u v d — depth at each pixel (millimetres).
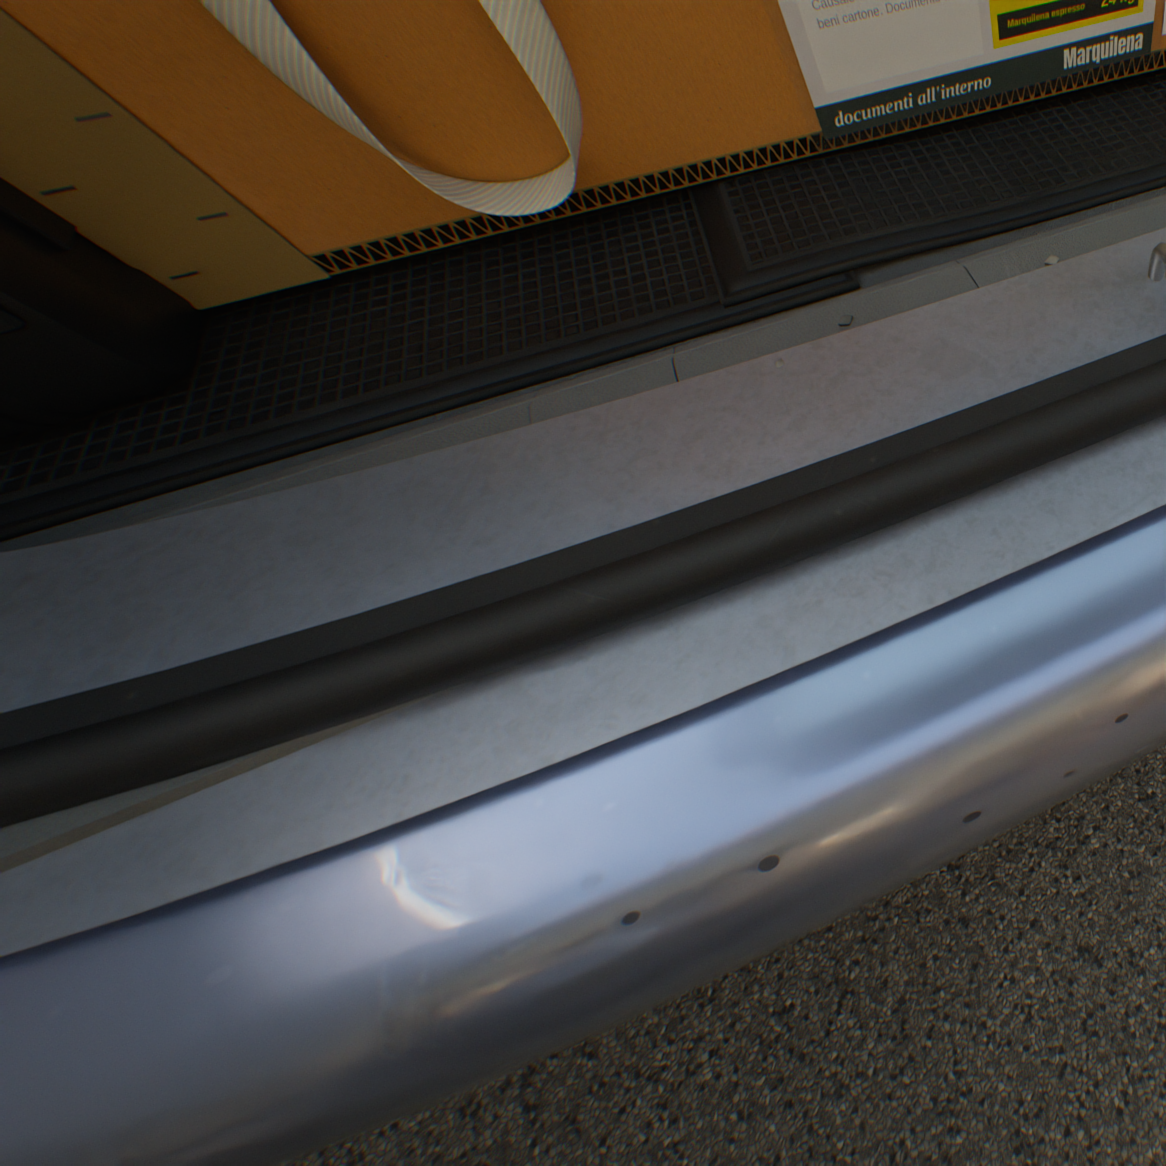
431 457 251
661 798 221
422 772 210
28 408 252
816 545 238
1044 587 263
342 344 298
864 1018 642
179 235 275
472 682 224
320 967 196
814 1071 621
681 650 232
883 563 251
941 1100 612
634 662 230
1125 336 297
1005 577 264
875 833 232
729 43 310
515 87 288
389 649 205
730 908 221
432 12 259
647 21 291
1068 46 384
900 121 374
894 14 330
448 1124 597
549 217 334
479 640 209
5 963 193
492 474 249
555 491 247
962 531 259
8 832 192
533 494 246
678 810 220
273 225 289
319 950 198
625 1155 588
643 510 245
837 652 246
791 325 302
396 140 285
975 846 279
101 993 191
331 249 304
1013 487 270
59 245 251
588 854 213
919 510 251
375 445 269
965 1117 606
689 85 317
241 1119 190
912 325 294
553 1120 599
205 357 293
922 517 261
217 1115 188
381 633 213
